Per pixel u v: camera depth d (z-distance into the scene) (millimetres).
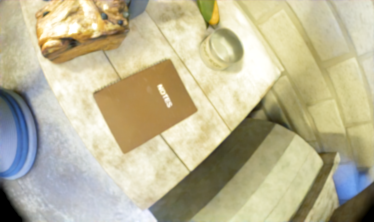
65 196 909
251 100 589
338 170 669
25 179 796
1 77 854
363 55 403
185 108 479
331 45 481
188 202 485
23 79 951
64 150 998
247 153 572
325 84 566
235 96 566
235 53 555
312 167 516
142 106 435
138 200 386
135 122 420
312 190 472
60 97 366
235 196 466
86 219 921
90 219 934
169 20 532
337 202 531
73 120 370
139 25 490
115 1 326
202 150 484
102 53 432
